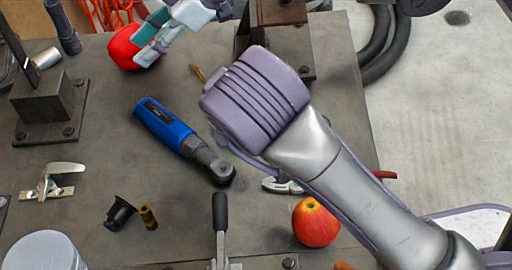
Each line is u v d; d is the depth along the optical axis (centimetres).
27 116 95.2
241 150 47.7
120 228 83.9
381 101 205.8
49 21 170.4
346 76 98.8
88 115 98.3
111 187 88.6
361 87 96.9
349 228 49.1
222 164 85.8
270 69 44.9
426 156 189.4
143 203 86.2
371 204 47.7
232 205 84.6
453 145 191.2
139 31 91.1
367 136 90.4
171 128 89.1
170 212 84.8
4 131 97.7
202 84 100.6
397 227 48.2
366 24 231.7
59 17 101.9
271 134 46.2
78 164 89.3
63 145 94.6
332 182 46.8
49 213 86.6
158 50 87.0
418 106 202.9
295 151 46.1
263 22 92.0
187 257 80.0
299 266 77.7
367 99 206.9
